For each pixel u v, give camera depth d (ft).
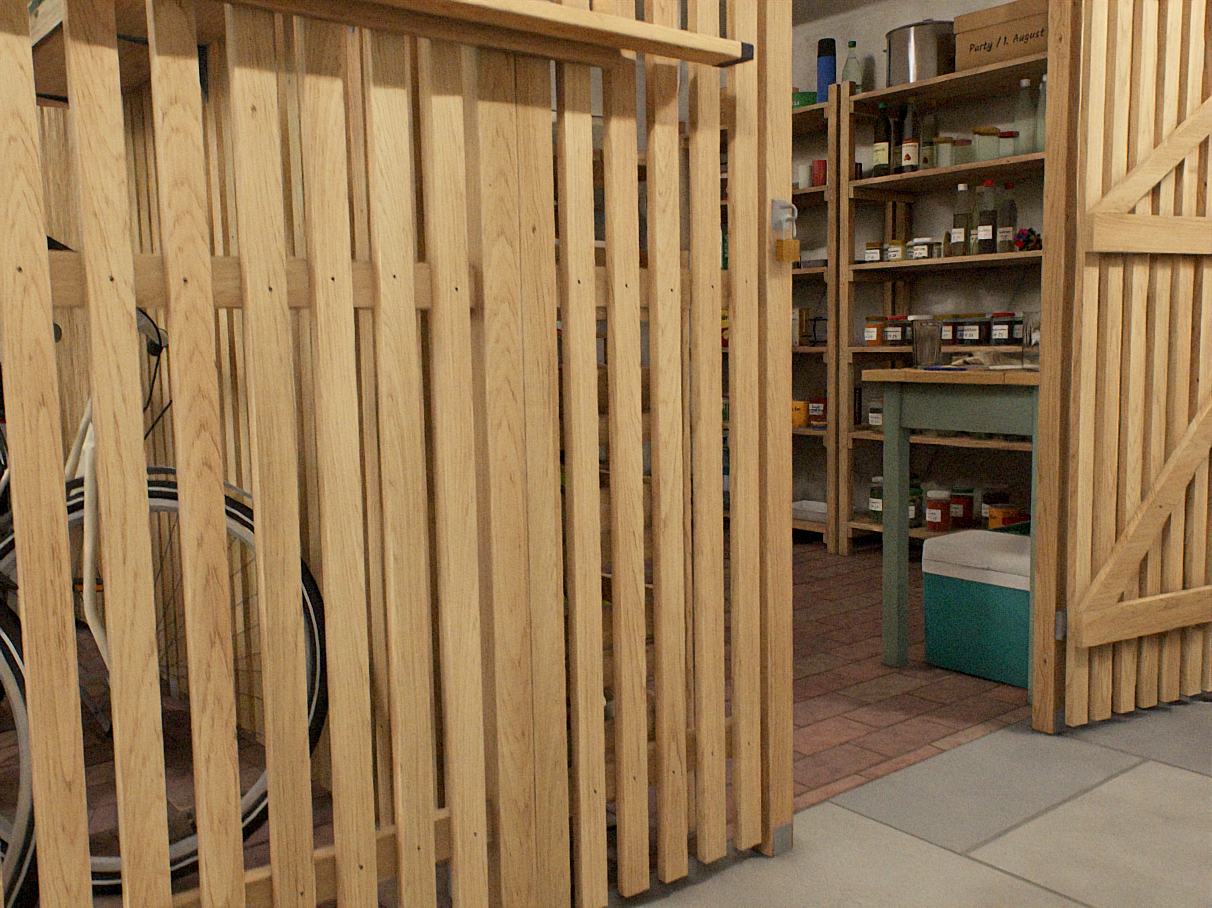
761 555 6.296
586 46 5.148
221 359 8.201
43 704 3.968
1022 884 6.099
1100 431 8.110
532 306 5.141
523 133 5.045
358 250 6.302
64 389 11.564
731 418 6.068
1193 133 8.166
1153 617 8.413
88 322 3.998
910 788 7.377
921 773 7.622
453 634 5.000
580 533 5.409
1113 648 8.783
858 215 15.987
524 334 5.125
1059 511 8.146
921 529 14.219
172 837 6.878
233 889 4.450
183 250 4.154
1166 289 8.280
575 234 5.265
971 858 6.421
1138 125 7.985
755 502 6.157
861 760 7.863
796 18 16.110
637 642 5.688
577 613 5.433
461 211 4.874
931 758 7.891
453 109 4.815
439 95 4.769
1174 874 6.193
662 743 5.867
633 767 5.731
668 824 5.914
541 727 5.345
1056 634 8.187
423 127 5.646
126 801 4.169
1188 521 8.706
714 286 5.848
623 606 5.613
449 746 5.087
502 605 5.154
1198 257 8.493
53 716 3.991
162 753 4.238
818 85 14.924
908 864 6.339
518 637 5.223
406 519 4.811
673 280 5.668
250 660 8.219
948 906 5.878
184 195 4.143
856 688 9.437
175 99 4.101
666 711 5.848
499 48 4.881
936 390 9.442
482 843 5.179
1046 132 7.956
